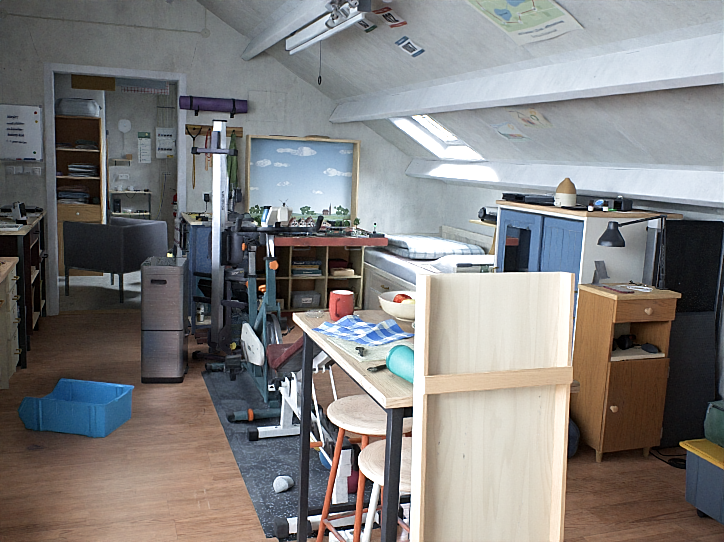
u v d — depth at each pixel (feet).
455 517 5.376
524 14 9.897
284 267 20.936
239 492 9.884
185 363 14.910
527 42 10.723
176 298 14.079
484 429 5.395
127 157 29.673
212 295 15.479
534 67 11.450
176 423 12.270
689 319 12.137
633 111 10.857
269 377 12.883
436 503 5.311
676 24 8.230
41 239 19.029
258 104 20.554
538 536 5.647
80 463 10.570
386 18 12.926
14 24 18.177
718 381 12.722
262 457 10.975
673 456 11.780
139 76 19.331
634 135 11.622
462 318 5.250
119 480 10.085
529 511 5.598
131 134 29.991
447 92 14.144
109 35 18.954
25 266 15.858
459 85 13.798
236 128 20.399
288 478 9.964
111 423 11.704
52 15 18.430
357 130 21.673
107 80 22.559
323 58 17.702
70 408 11.537
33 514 9.061
